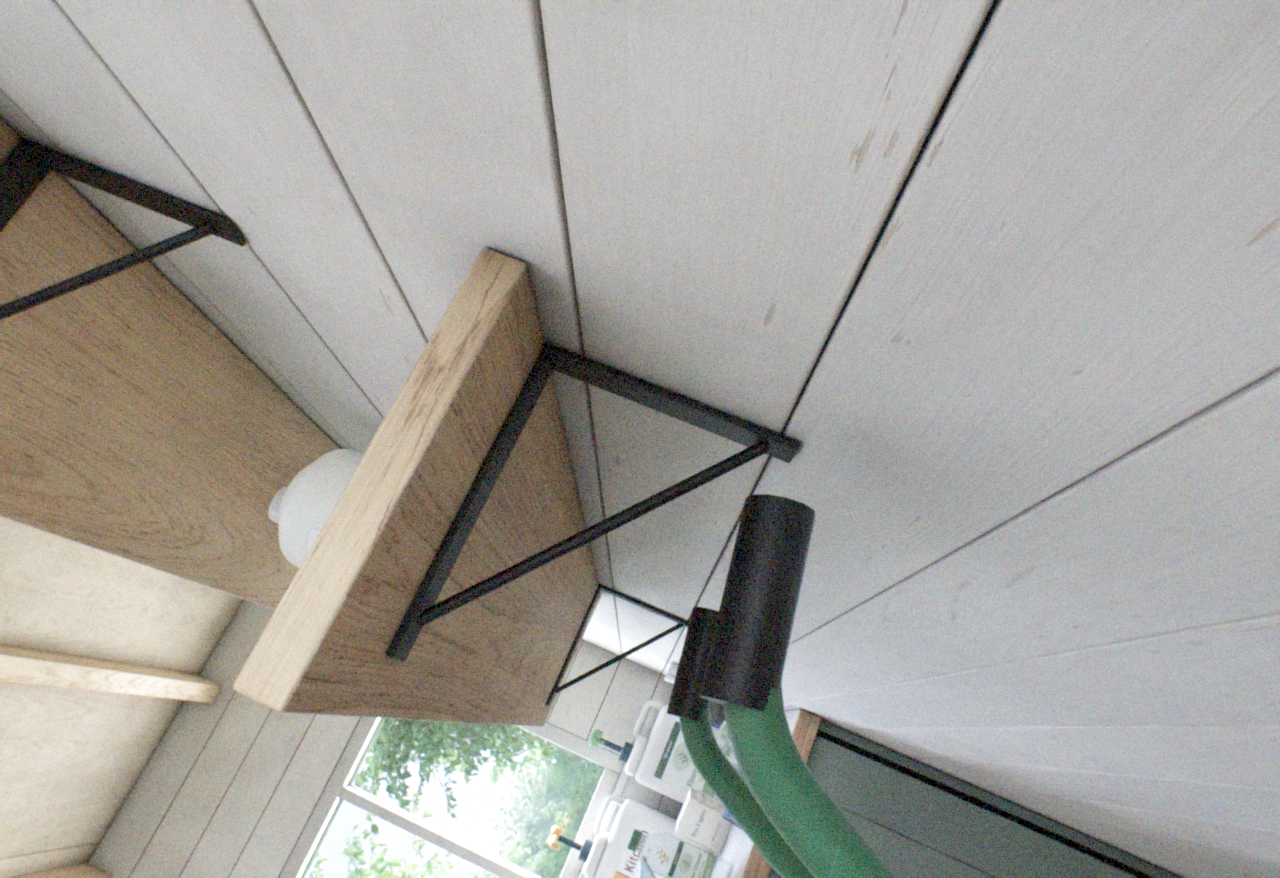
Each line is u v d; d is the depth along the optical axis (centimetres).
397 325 50.5
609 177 27.8
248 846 198.6
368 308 49.9
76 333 56.2
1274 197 18.2
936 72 18.9
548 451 53.2
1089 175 19.7
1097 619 46.6
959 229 23.2
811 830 31.9
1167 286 21.9
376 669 37.3
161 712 203.2
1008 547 42.4
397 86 28.0
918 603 58.4
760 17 19.5
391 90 28.4
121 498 66.7
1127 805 99.8
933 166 21.5
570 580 85.2
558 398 50.4
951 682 77.7
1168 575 37.7
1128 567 38.7
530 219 32.5
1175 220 19.9
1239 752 59.0
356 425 83.7
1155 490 31.4
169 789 203.0
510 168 29.8
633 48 22.1
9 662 145.1
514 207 32.1
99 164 46.6
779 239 27.0
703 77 22.0
